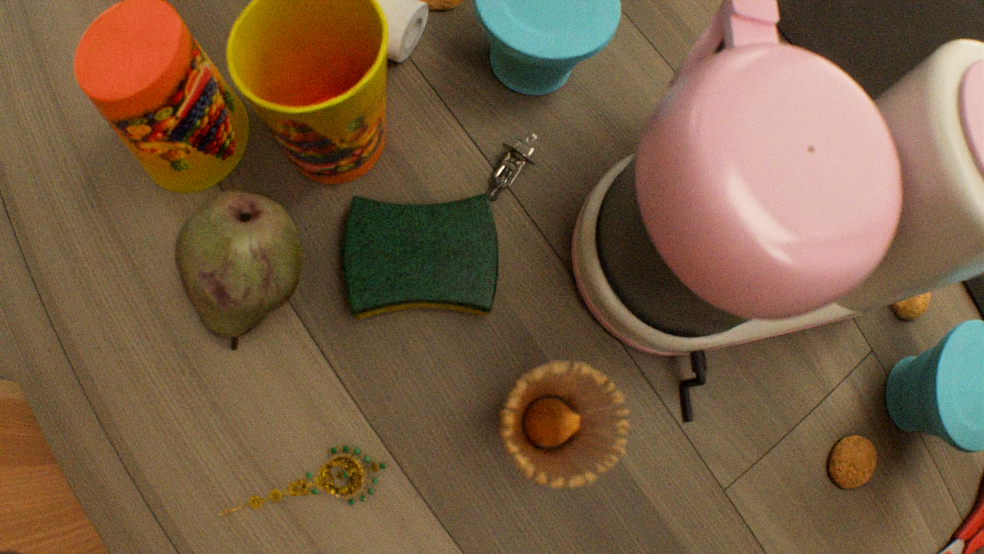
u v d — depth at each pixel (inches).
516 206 17.18
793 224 9.53
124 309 15.89
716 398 16.53
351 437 15.72
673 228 10.47
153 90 12.20
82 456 14.99
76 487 14.80
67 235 16.14
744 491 16.08
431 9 18.18
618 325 15.42
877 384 16.93
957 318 17.57
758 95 9.94
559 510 15.70
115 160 16.67
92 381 15.43
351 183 17.00
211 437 15.43
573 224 17.19
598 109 17.92
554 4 15.00
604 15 15.00
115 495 14.88
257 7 12.65
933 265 11.37
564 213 17.23
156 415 15.42
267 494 15.27
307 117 12.41
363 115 13.62
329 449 15.62
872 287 13.59
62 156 16.58
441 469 15.72
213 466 15.29
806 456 16.37
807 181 9.69
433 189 17.11
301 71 15.73
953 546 15.76
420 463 15.71
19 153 16.50
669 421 16.33
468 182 17.22
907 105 10.57
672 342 14.96
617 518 15.75
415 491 15.57
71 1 17.64
